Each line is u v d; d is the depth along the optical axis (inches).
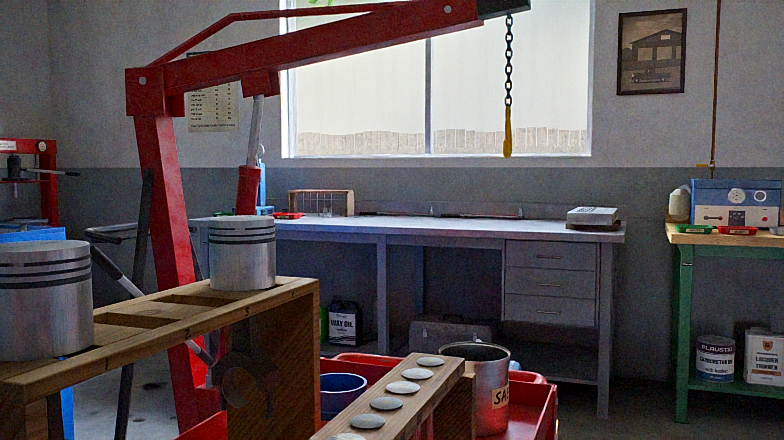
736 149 134.98
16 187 175.41
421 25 63.33
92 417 123.57
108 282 197.62
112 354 20.57
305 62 69.57
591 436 114.59
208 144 180.82
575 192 147.09
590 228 123.83
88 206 197.96
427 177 159.15
